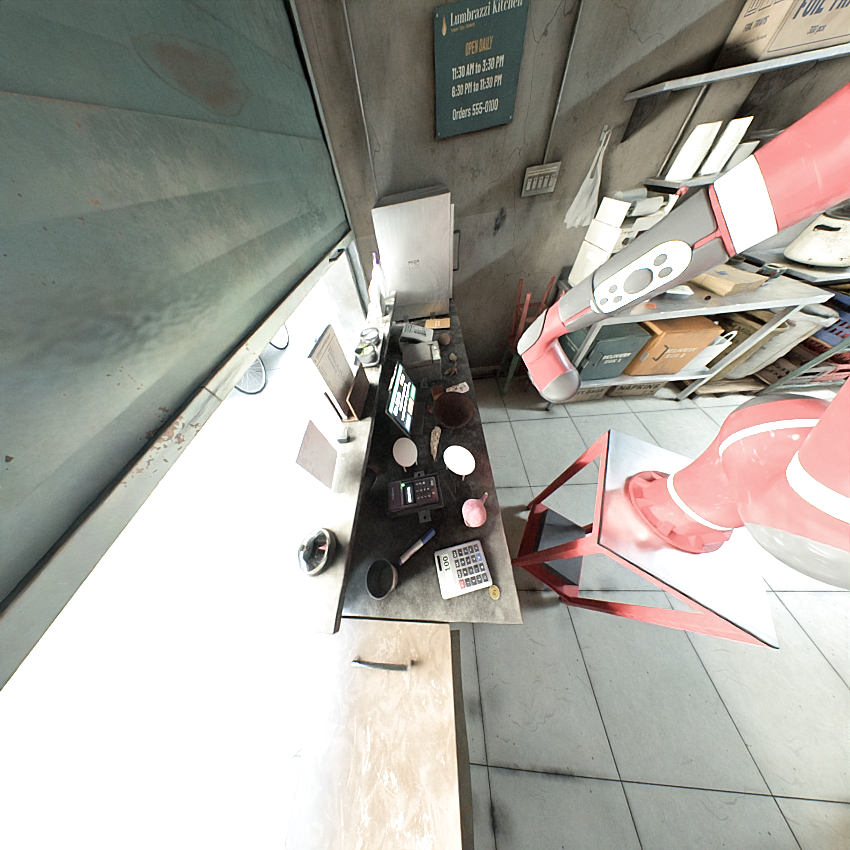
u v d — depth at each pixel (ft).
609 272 0.993
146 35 1.007
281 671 3.576
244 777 2.935
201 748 3.168
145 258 0.966
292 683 3.468
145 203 0.983
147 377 0.967
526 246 4.529
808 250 3.672
